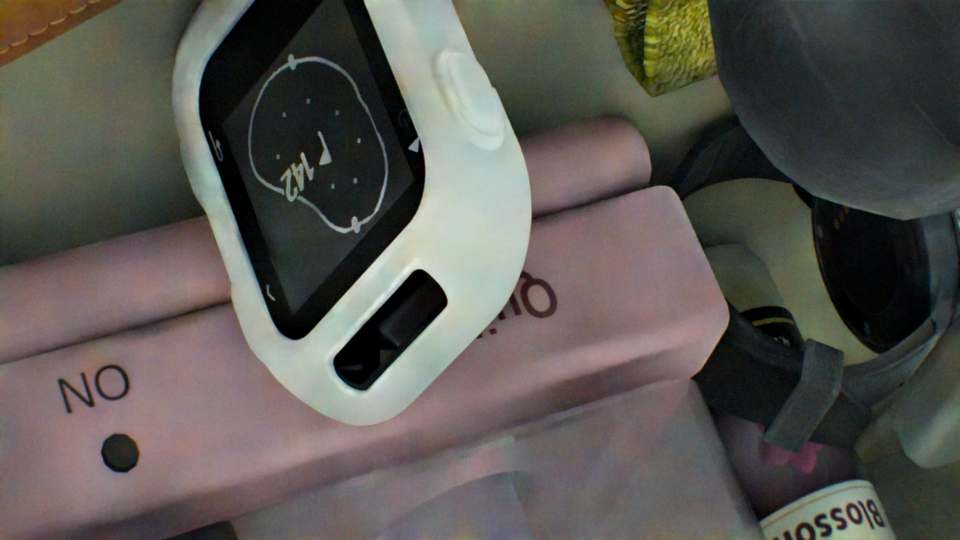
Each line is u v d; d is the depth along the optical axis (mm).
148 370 391
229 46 363
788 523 522
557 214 432
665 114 487
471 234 328
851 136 101
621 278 428
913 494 799
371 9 339
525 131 463
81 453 380
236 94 361
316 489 406
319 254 347
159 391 389
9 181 390
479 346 412
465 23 418
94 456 380
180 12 373
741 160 514
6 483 373
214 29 364
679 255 434
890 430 732
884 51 97
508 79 442
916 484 801
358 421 350
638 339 423
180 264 403
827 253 520
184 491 384
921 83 97
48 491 375
